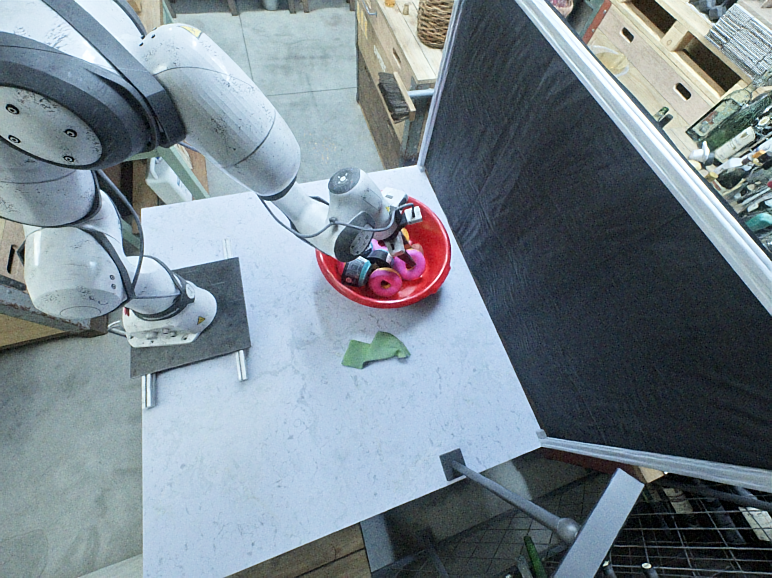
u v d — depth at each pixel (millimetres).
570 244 549
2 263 1141
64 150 246
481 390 807
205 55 278
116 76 243
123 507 1300
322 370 785
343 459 709
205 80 282
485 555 1366
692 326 394
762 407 349
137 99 256
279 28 2789
